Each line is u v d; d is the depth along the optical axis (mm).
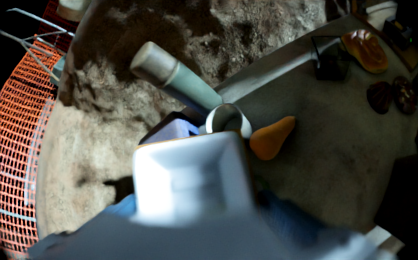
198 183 115
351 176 168
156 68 222
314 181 218
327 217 176
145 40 721
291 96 291
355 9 140
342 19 201
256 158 309
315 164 226
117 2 455
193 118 460
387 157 112
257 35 702
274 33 678
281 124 257
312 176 224
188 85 281
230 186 107
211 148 109
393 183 79
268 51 759
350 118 192
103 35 593
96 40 598
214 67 880
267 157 250
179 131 348
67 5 378
